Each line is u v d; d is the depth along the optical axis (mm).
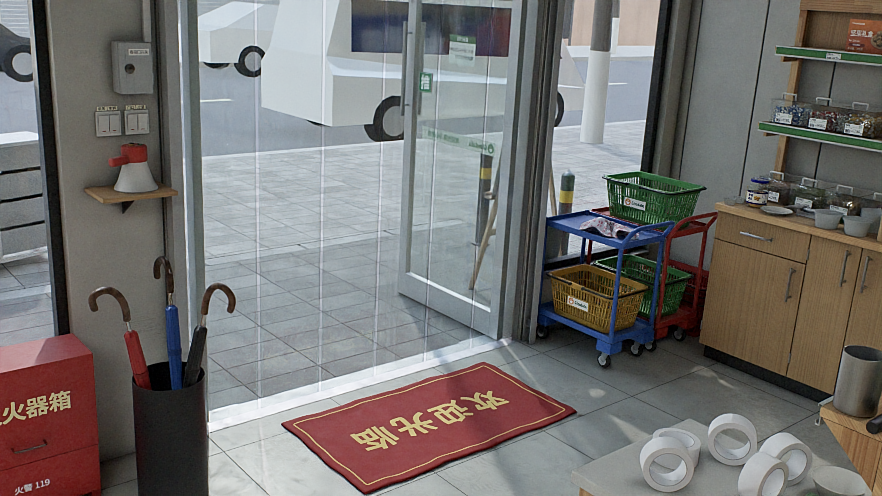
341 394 3987
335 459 3423
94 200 3067
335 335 4647
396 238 6482
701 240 5103
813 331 4066
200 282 3461
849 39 4119
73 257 3071
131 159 2986
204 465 3032
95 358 3217
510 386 4144
